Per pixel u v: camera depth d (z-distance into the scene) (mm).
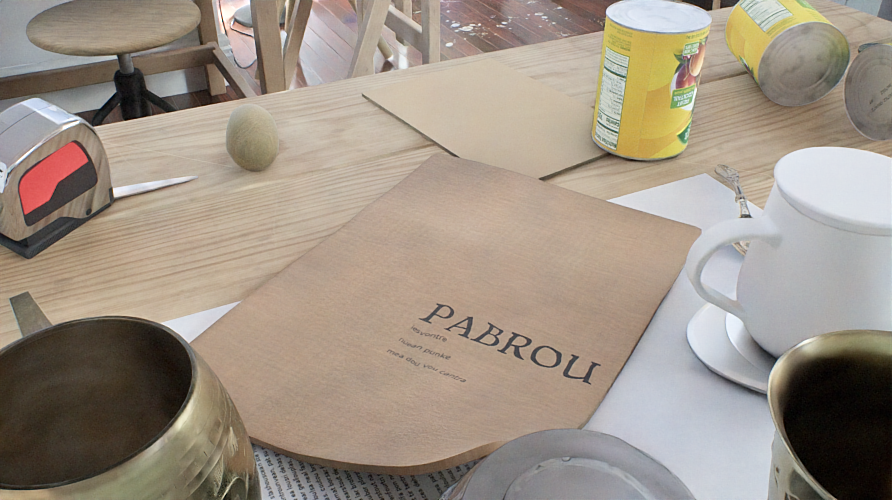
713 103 712
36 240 513
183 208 565
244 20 3093
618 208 555
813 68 686
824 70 686
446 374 417
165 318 465
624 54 581
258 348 435
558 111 690
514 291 478
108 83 2449
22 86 2214
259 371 420
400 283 484
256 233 539
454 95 718
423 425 377
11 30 2275
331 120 683
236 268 506
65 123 495
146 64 2335
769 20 695
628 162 621
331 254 510
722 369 417
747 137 657
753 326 415
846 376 305
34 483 310
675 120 601
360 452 357
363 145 645
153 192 584
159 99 1670
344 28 3075
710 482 367
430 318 456
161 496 235
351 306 465
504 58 801
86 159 521
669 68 575
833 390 307
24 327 287
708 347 430
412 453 347
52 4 2289
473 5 3306
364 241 522
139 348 298
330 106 707
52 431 309
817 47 675
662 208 563
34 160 481
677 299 478
